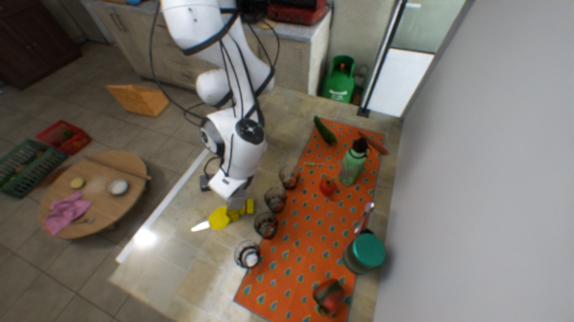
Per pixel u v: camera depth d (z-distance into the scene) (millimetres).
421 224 507
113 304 1354
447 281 352
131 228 1635
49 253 1543
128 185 1592
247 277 670
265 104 1144
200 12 400
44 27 2680
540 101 288
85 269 1476
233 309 624
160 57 2250
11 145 2158
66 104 2512
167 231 761
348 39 1944
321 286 601
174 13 395
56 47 2835
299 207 801
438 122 609
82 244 1574
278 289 649
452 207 406
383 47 1683
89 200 1528
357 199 814
